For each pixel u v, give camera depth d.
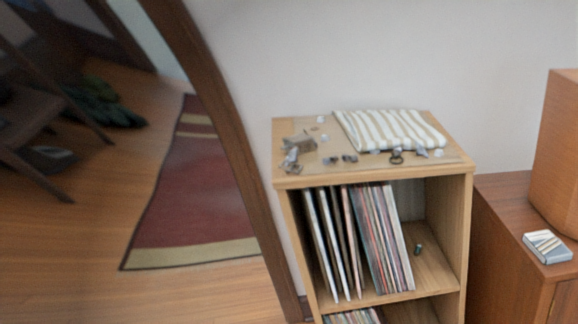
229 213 2.097
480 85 1.213
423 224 1.371
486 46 1.144
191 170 2.412
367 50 1.051
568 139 0.856
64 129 2.516
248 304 1.614
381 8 1.008
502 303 1.109
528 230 0.978
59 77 2.900
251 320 1.550
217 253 1.837
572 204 0.908
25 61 2.299
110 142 2.482
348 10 0.990
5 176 2.087
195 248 1.853
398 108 1.176
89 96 2.702
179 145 2.637
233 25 0.955
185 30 0.938
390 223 0.948
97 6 3.303
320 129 0.985
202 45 0.948
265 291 1.678
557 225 0.973
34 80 2.705
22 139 1.994
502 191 1.122
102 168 2.290
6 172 2.112
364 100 1.129
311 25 0.986
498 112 1.290
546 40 1.190
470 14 1.079
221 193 2.245
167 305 1.575
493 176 1.189
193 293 1.637
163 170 2.369
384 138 0.941
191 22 0.929
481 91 1.226
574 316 0.982
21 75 2.649
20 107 2.173
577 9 1.168
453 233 1.102
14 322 1.475
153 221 1.982
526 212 1.043
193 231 1.952
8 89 2.225
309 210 0.900
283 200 0.806
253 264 1.805
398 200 1.317
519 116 1.324
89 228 1.892
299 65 1.024
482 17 1.093
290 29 0.979
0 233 1.798
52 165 2.177
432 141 0.924
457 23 1.082
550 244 0.906
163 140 2.666
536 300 0.905
